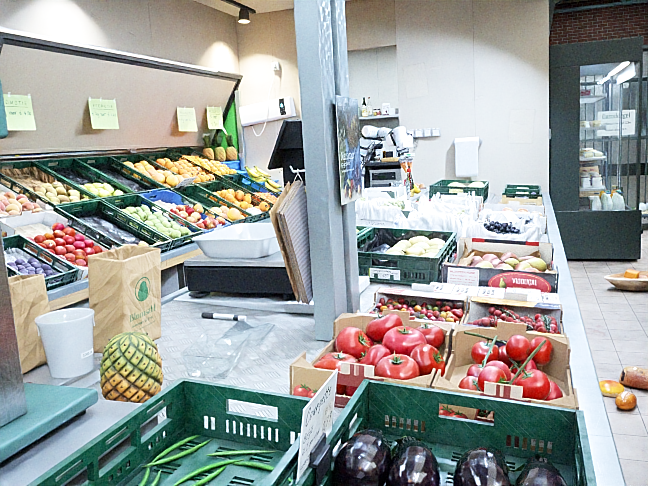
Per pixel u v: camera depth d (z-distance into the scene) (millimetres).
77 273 3067
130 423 954
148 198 4529
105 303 1497
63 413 1031
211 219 4576
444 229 2822
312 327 1751
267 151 6178
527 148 5374
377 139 5248
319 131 1537
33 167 4111
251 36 6023
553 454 1070
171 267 4105
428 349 1292
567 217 5597
